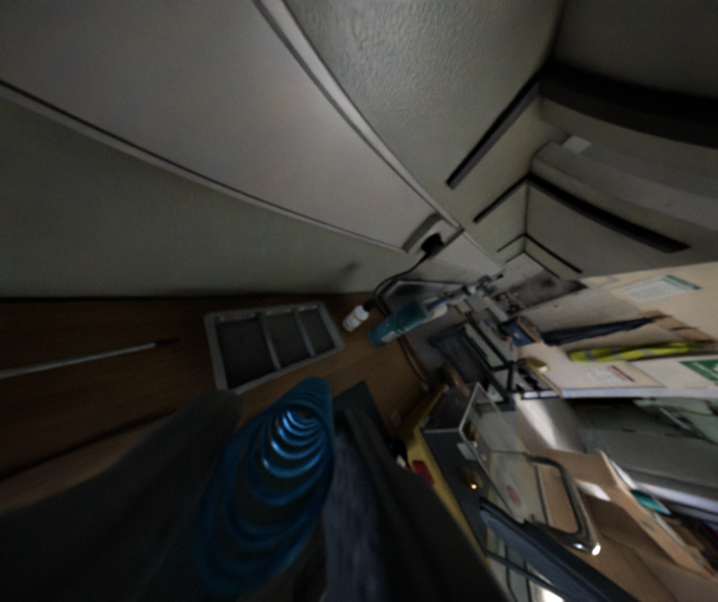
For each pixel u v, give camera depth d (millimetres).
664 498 2574
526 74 226
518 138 297
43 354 180
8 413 162
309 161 144
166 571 155
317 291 399
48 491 147
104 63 96
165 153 116
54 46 93
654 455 2861
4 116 125
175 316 230
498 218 526
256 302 300
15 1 88
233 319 255
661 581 2106
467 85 199
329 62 141
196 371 211
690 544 1834
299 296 363
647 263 404
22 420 162
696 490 2512
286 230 228
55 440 162
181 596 155
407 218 262
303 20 128
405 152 217
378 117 177
